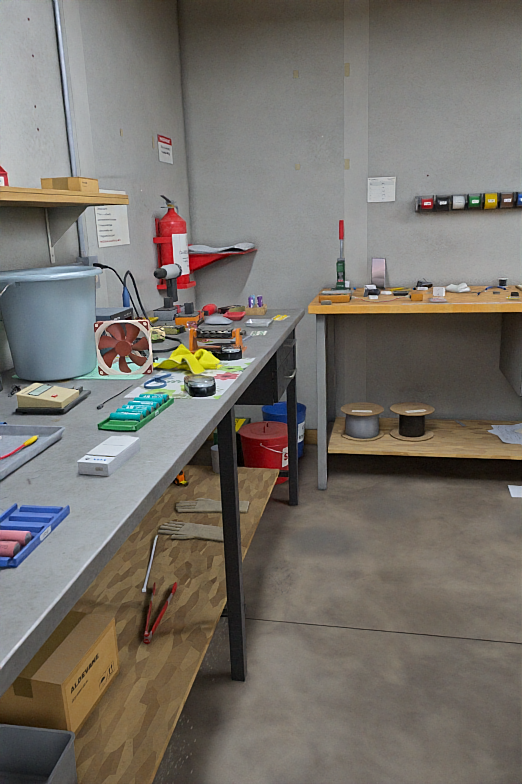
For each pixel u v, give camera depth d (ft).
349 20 9.998
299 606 7.016
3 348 5.821
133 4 8.658
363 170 10.547
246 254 11.313
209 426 4.080
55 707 4.461
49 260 6.594
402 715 5.439
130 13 8.562
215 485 8.855
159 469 3.305
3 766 4.295
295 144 10.653
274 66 10.396
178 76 10.563
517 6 9.504
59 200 5.228
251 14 10.257
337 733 5.278
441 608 6.881
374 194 10.598
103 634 4.949
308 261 11.127
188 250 10.616
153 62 9.429
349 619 6.756
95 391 4.899
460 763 4.945
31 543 2.509
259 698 5.696
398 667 6.015
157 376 5.118
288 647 6.356
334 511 9.231
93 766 4.343
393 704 5.565
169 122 10.162
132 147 8.700
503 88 9.826
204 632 5.708
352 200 10.708
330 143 10.539
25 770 4.271
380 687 5.770
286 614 6.884
